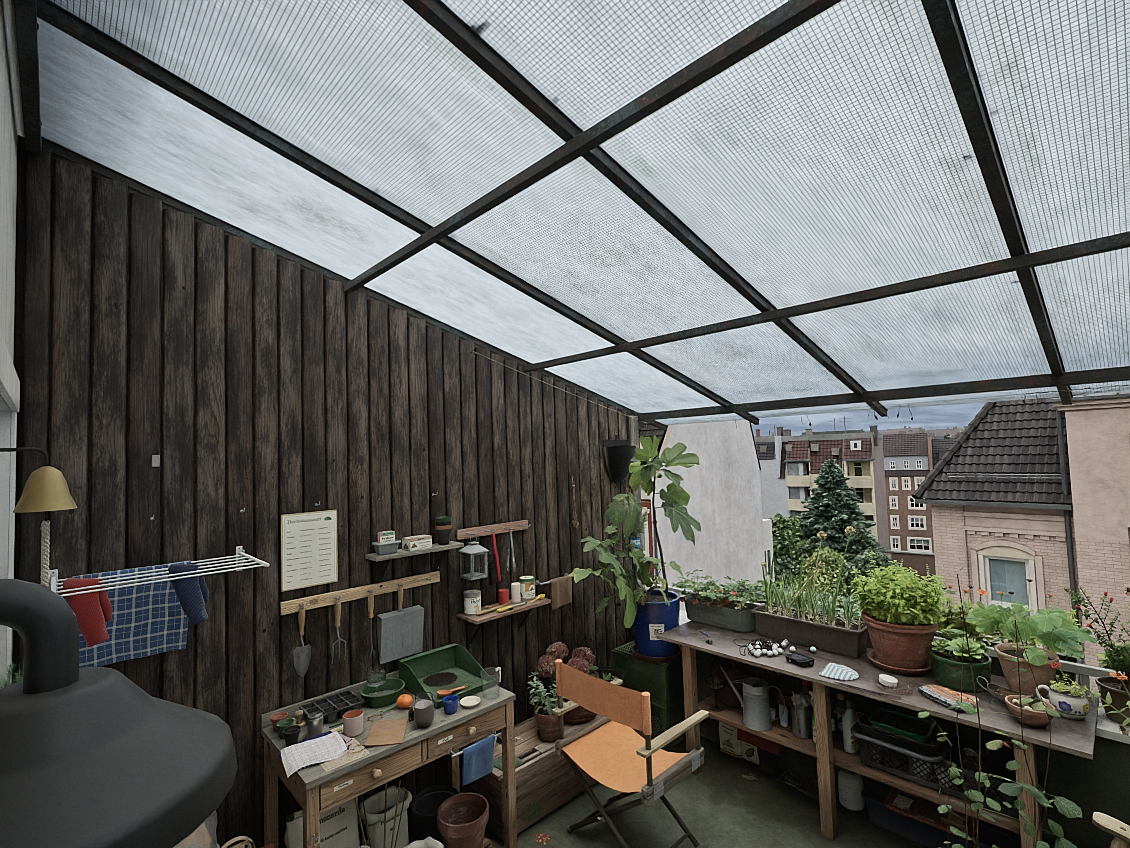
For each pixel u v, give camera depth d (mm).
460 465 3113
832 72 1253
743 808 2894
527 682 3360
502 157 1703
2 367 1240
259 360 2420
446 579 3006
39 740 194
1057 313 2054
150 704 231
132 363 2111
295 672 2442
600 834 2734
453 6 1243
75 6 1406
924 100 1285
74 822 180
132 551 2076
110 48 1484
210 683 2219
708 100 1380
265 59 1474
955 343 2403
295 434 2504
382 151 1765
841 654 2964
